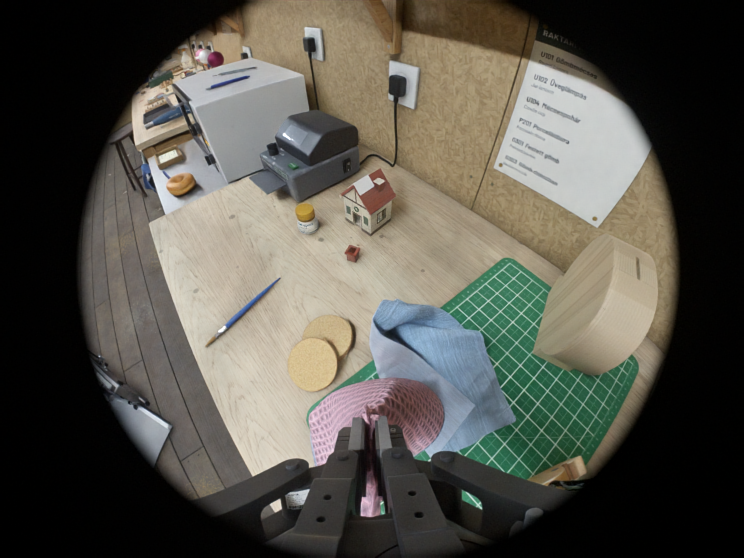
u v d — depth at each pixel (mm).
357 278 463
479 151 489
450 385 337
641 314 230
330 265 480
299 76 709
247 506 66
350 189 468
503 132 431
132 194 2110
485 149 477
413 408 203
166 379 1170
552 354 308
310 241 517
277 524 77
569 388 344
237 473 951
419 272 473
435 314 385
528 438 307
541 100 353
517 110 390
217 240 517
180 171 864
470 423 310
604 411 320
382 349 329
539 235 483
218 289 445
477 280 460
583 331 258
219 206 584
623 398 328
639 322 230
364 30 521
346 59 615
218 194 612
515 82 368
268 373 361
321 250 503
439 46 424
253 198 600
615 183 333
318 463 290
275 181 566
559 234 449
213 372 358
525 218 489
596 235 396
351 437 113
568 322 306
